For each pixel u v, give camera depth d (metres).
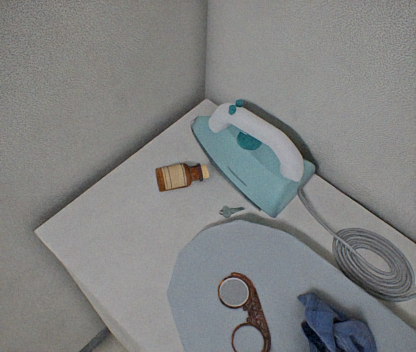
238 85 0.734
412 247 0.642
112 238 0.639
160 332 0.564
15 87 0.480
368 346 0.505
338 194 0.693
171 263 0.619
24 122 0.522
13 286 0.722
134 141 0.738
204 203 0.677
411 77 0.492
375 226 0.661
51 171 0.617
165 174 0.658
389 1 0.454
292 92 0.649
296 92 0.643
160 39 0.625
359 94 0.561
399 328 0.535
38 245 0.705
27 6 0.432
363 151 0.621
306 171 0.632
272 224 0.659
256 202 0.660
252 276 0.569
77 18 0.488
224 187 0.695
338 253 0.628
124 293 0.592
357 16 0.492
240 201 0.681
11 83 0.473
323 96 0.609
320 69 0.581
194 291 0.555
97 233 0.643
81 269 0.610
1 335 0.791
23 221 0.637
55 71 0.510
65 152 0.615
